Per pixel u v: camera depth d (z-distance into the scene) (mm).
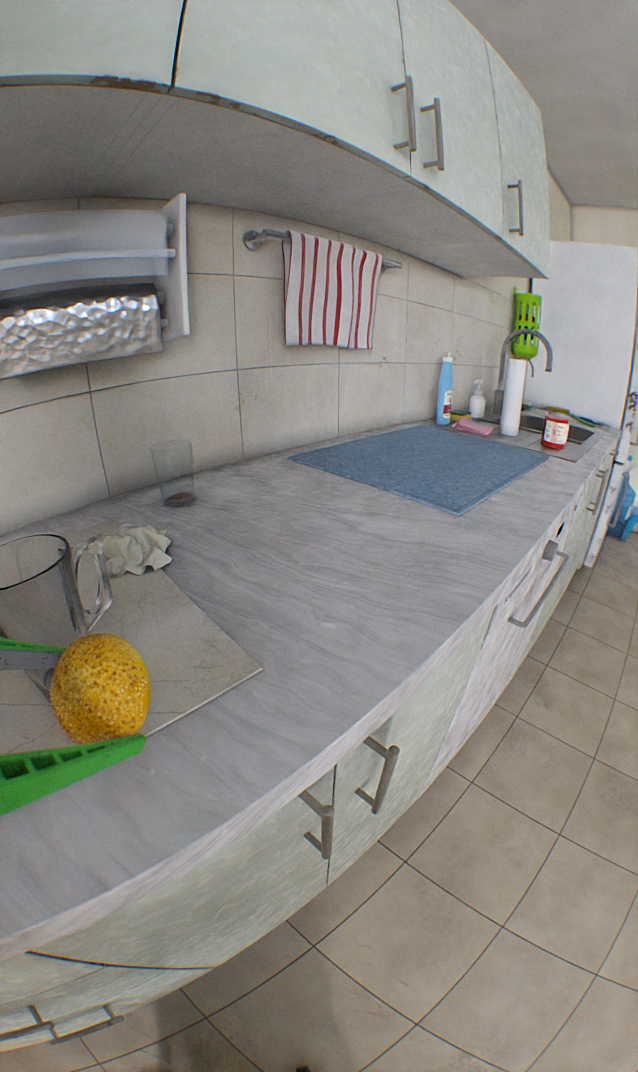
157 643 315
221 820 183
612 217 1615
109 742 154
